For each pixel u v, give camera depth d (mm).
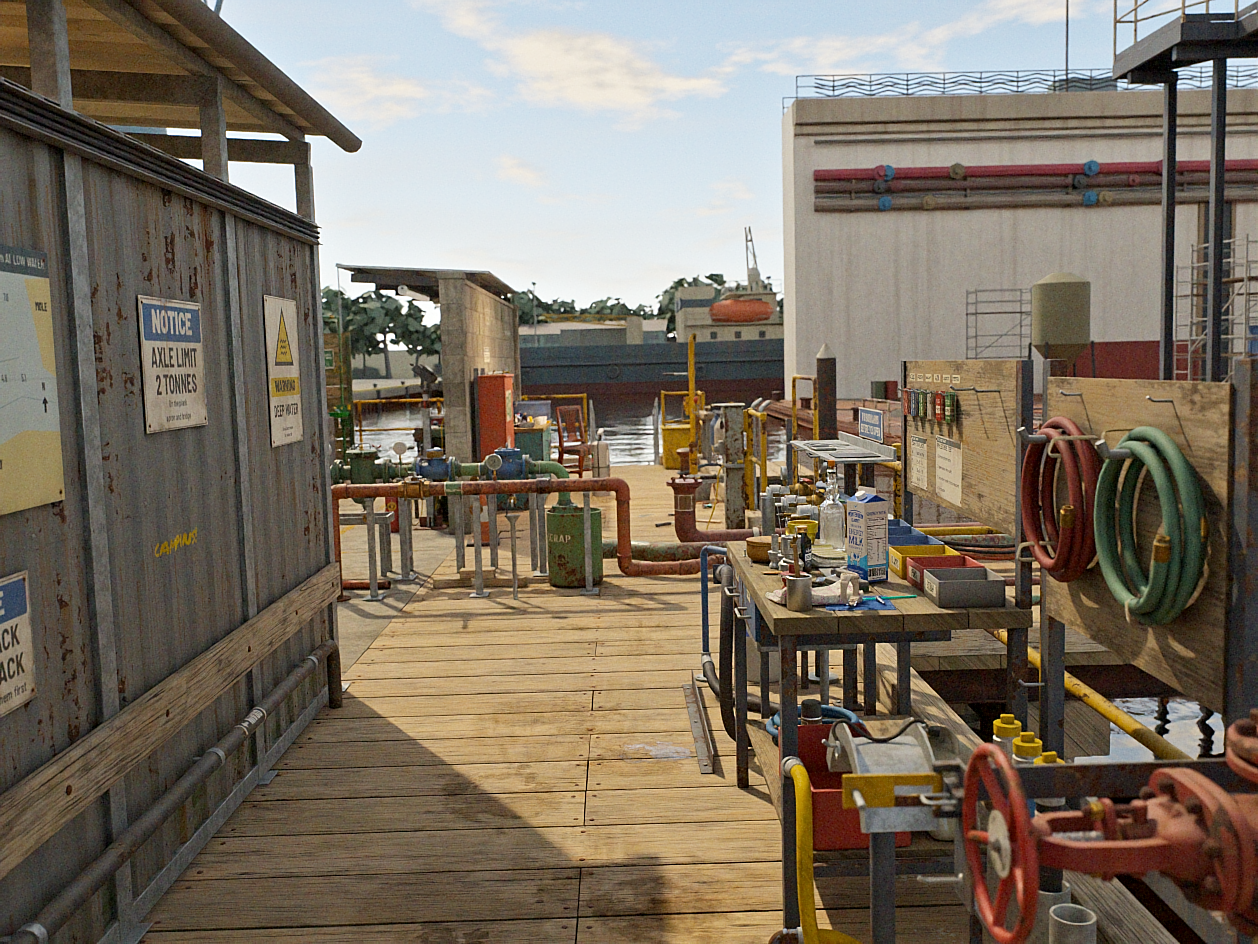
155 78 4057
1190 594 1967
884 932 2230
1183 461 1968
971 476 3268
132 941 3095
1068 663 5843
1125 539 2236
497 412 11127
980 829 3083
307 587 4849
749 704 4997
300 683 4574
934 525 8548
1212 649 1966
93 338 3057
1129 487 2219
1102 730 5904
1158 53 14329
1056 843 1422
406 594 7766
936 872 2939
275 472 4659
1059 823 1500
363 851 3651
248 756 4186
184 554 3664
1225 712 1941
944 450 3529
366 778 4300
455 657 6050
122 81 4056
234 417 4163
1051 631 2742
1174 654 2103
